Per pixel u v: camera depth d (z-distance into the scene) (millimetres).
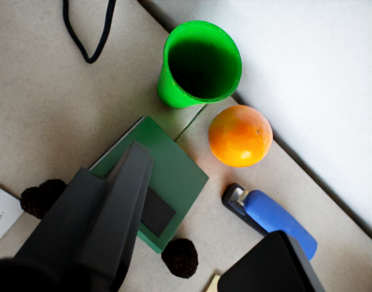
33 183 285
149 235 242
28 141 287
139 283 310
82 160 304
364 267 427
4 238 271
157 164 271
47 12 307
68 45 311
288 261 66
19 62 292
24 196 251
